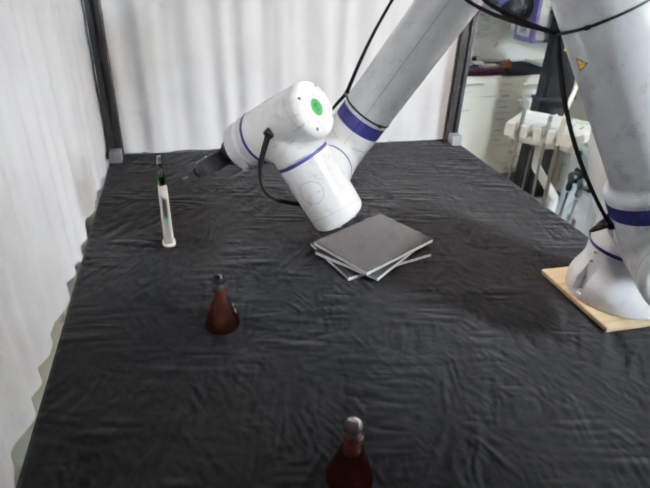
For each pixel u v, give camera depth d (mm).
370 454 749
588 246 1077
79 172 1291
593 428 802
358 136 1001
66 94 1206
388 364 910
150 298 1056
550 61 2808
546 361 929
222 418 797
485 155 3487
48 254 946
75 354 909
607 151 789
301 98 847
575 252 1268
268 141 885
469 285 1131
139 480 703
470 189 1580
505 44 3675
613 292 1022
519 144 3559
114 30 1574
